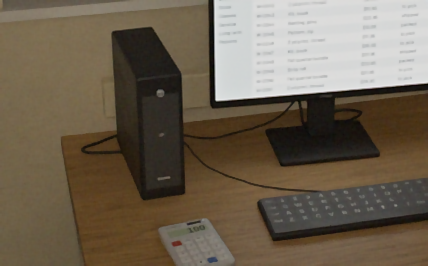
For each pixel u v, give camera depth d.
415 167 2.069
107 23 2.141
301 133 2.186
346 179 2.023
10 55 2.105
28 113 2.159
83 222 1.860
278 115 2.301
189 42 2.208
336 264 1.737
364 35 2.070
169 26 2.183
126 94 1.961
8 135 2.163
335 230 1.827
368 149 2.116
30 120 2.166
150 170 1.909
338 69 2.084
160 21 2.173
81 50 2.145
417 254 1.765
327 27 2.046
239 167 2.068
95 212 1.894
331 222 1.836
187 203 1.931
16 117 2.154
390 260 1.748
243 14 1.999
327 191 1.943
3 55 2.100
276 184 2.003
